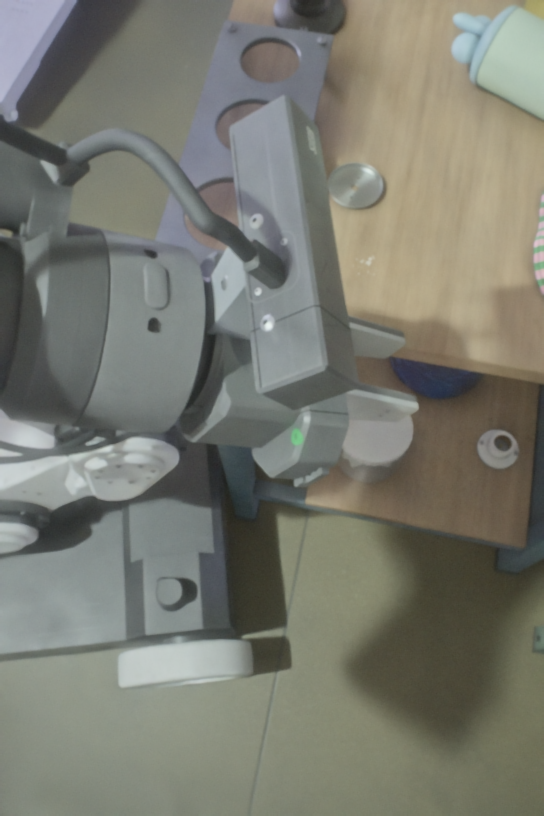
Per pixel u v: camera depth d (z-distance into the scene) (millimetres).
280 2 648
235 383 327
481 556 1267
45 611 1079
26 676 1206
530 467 1138
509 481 1131
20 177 283
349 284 551
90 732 1173
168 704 1187
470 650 1210
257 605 1242
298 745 1162
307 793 1136
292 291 267
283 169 287
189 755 1159
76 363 289
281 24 641
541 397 1194
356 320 395
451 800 1130
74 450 642
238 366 331
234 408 326
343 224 571
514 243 563
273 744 1163
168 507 1112
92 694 1194
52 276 281
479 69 585
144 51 1713
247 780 1144
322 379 259
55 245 288
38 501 989
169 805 1133
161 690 1195
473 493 1125
